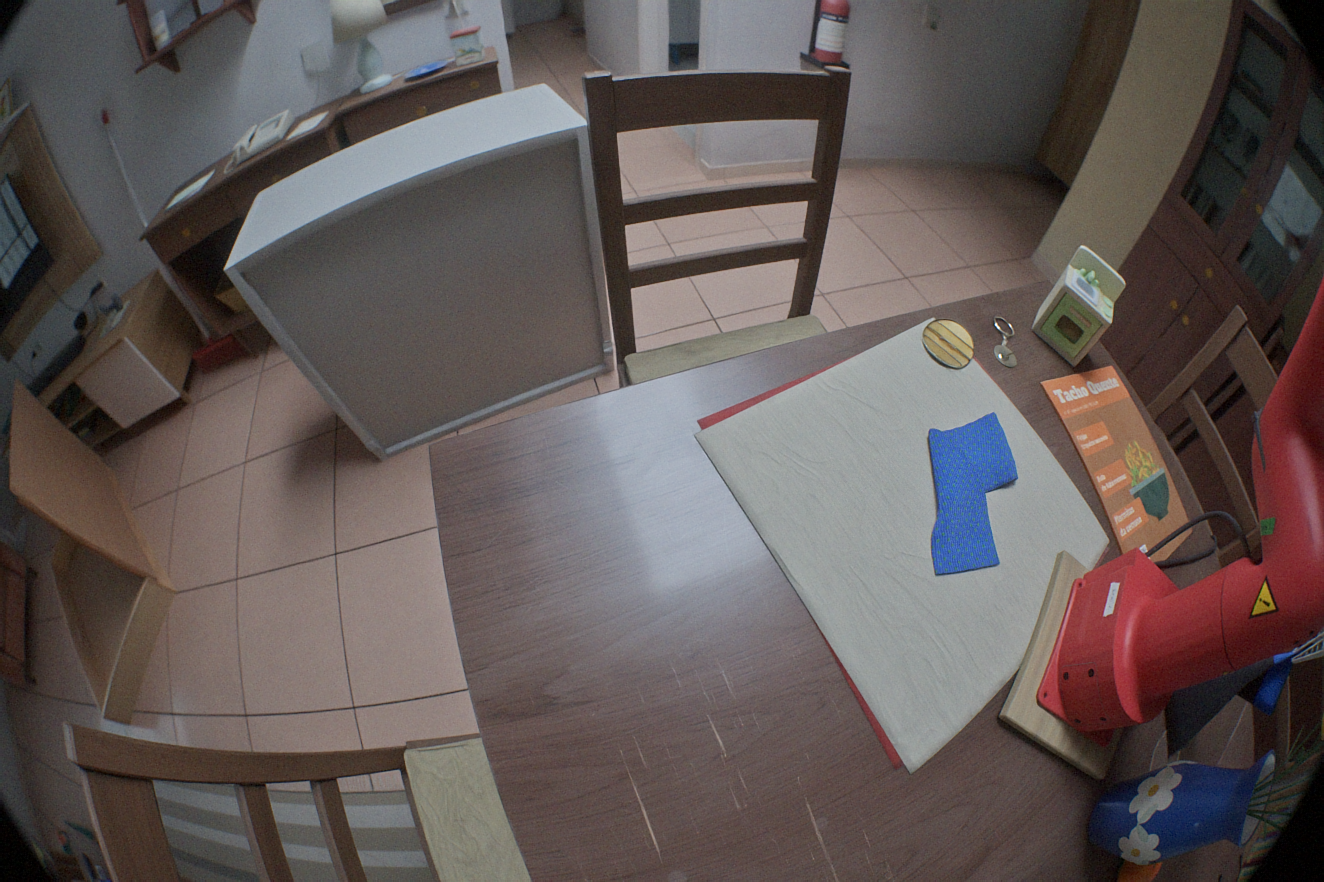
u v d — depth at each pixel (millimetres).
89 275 914
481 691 297
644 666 310
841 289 1610
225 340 1417
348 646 963
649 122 557
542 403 1353
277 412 1357
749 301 1568
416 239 818
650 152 2183
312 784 330
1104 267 385
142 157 789
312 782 332
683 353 840
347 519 1153
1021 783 224
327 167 782
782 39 1469
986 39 1497
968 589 324
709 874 221
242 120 969
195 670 844
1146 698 168
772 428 412
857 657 304
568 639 320
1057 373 450
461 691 929
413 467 1244
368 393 1061
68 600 761
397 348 1003
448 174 729
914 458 393
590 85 491
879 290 1614
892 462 392
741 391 436
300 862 590
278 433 1310
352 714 867
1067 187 2460
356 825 697
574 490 385
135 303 1031
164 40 496
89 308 1007
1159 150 845
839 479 384
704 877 220
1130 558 242
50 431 713
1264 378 286
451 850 408
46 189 471
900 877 200
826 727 279
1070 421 407
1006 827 204
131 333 999
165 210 841
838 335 474
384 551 1108
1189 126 631
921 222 1897
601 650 316
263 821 227
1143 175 986
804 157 2032
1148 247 940
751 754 272
